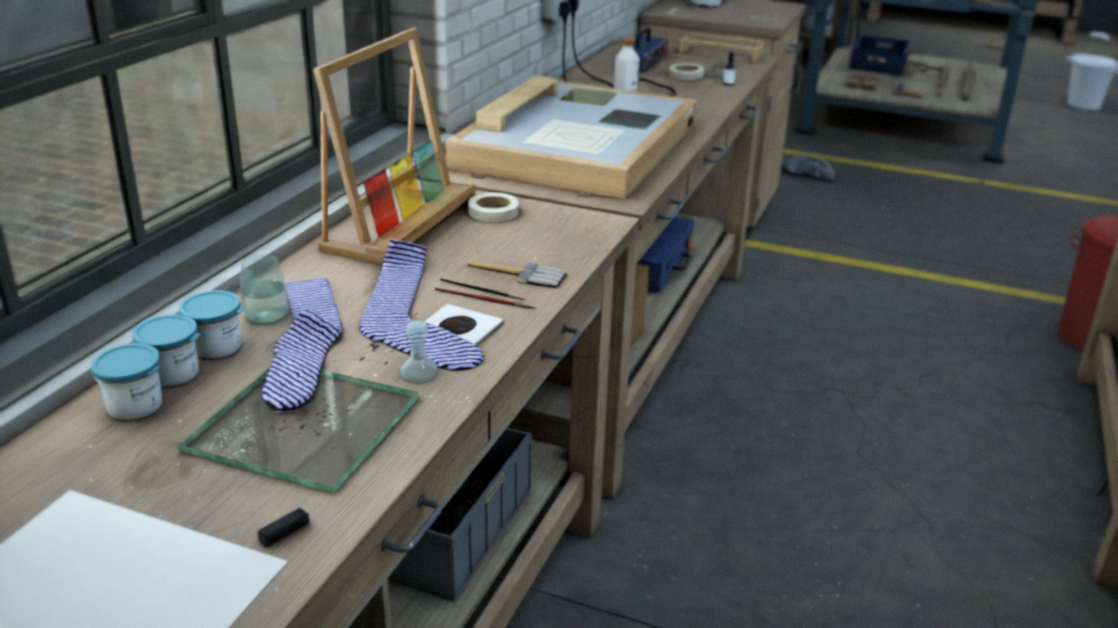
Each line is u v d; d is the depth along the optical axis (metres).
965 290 3.914
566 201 2.353
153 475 1.423
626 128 2.601
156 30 1.839
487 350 1.750
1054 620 2.377
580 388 2.410
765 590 2.455
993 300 3.845
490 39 2.800
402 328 1.785
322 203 2.037
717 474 2.858
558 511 2.394
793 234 4.347
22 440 1.486
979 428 3.084
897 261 4.132
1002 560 2.562
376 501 1.387
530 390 1.955
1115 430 2.735
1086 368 3.294
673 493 2.779
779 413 3.136
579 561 2.533
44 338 1.678
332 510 1.368
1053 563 2.553
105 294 1.818
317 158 2.406
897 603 2.423
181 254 1.973
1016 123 5.849
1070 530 2.668
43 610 1.188
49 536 1.303
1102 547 2.491
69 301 1.773
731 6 4.155
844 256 4.162
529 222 2.240
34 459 1.447
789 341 3.532
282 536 1.311
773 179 4.440
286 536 1.319
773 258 4.129
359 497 1.393
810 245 4.251
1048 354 3.491
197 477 1.422
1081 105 6.164
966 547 2.604
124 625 1.172
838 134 5.567
